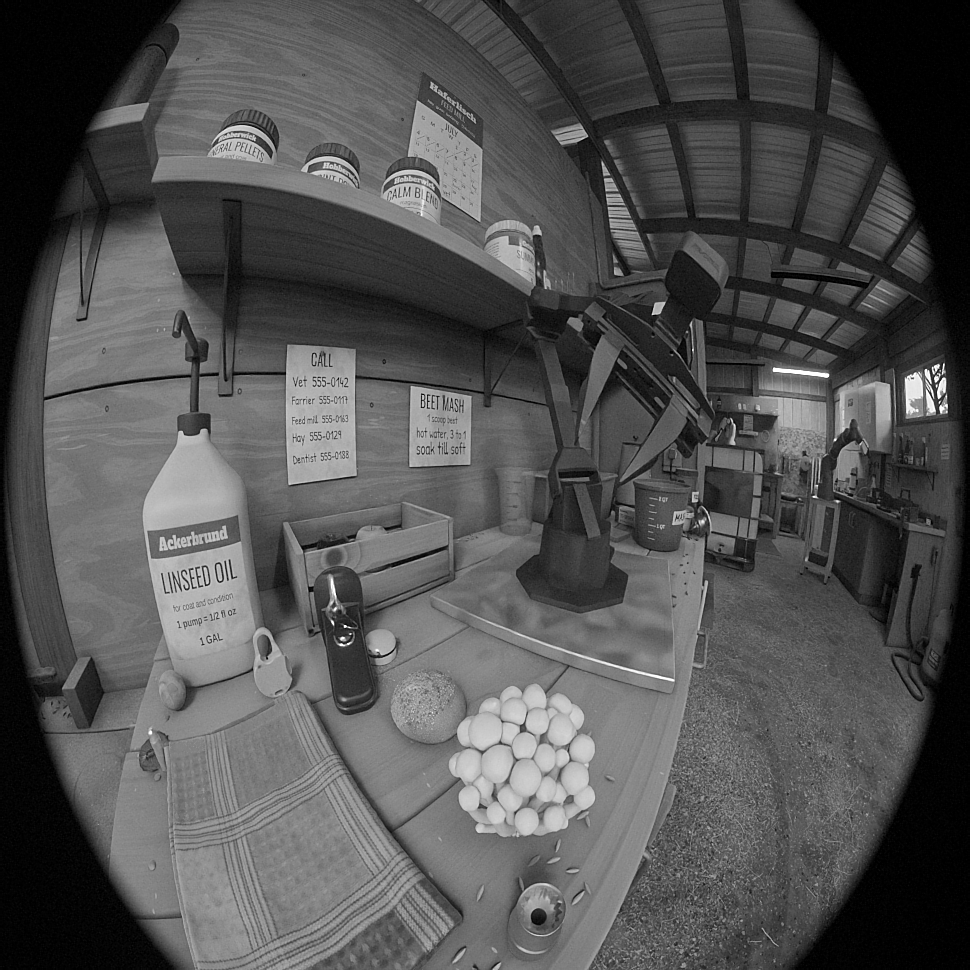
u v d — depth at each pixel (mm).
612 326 247
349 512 549
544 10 673
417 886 99
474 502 829
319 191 251
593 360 215
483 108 700
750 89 487
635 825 133
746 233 1507
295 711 197
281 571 455
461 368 754
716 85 636
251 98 233
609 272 1575
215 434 347
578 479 1100
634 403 1244
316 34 265
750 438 3901
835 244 784
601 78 1022
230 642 222
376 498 605
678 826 618
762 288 2076
